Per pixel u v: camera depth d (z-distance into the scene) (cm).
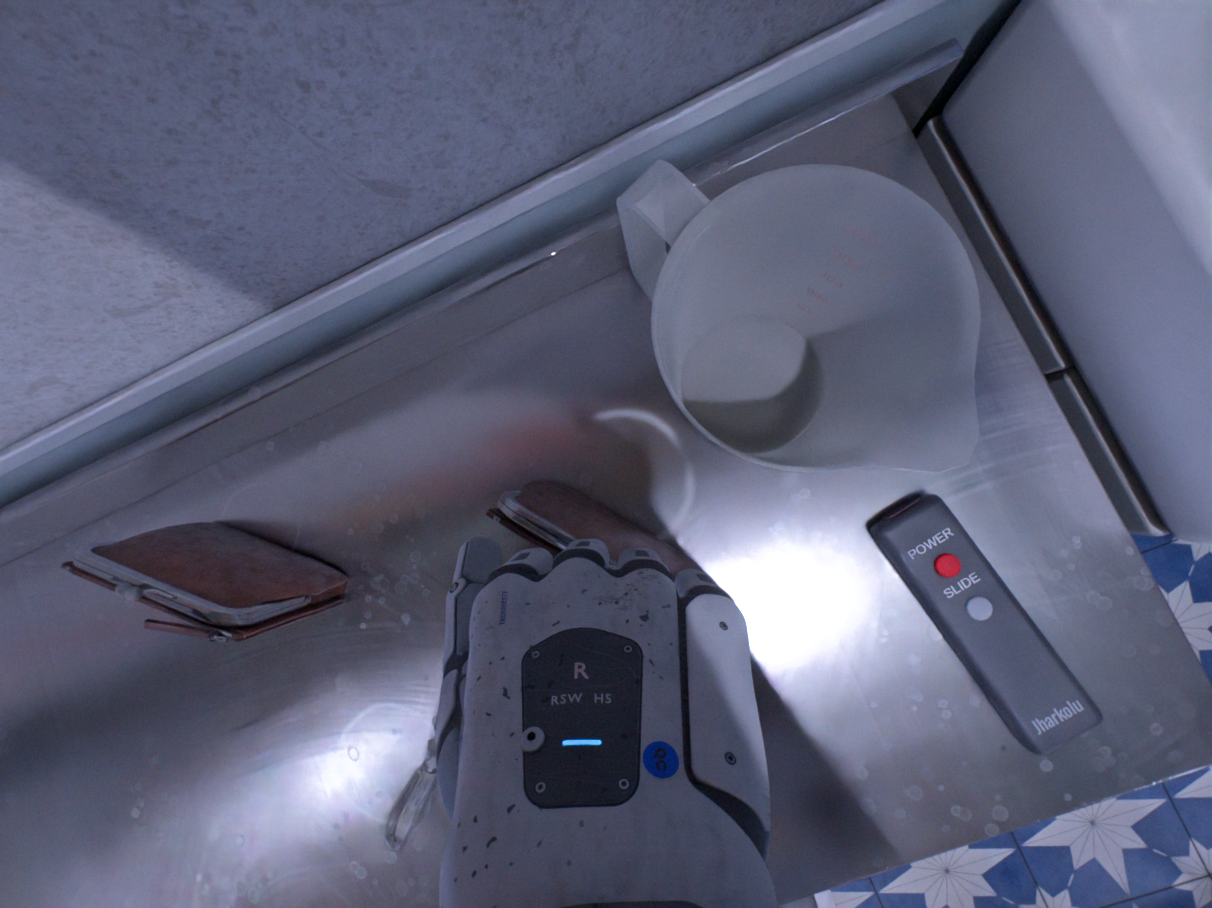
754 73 24.7
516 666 12.5
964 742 30.1
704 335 33.8
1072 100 25.2
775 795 31.4
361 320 31.7
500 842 9.2
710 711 11.3
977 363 31.3
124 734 38.1
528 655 12.7
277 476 37.6
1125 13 23.0
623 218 23.7
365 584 36.1
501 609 14.0
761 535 32.5
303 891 35.4
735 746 10.8
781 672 31.8
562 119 23.0
